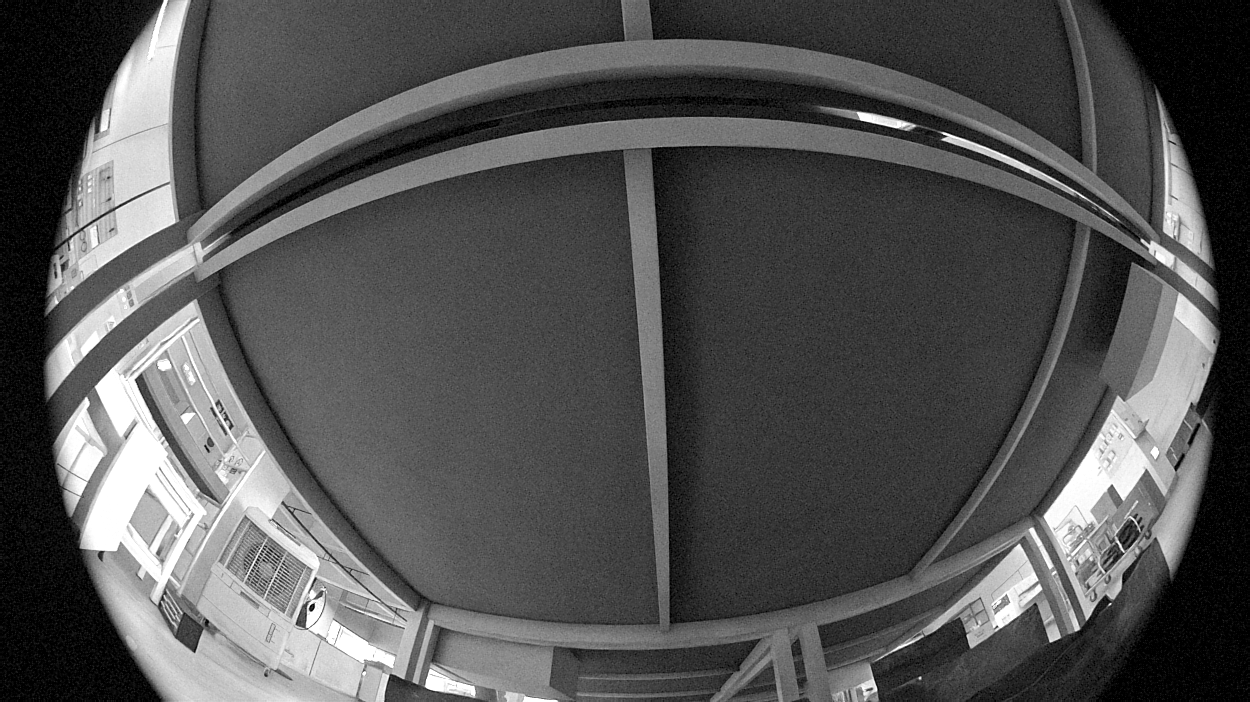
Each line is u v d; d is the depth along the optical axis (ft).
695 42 0.740
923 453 1.768
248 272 1.222
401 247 1.221
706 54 0.757
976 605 16.425
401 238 1.204
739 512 1.947
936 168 0.846
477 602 2.839
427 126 1.001
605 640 2.780
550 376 1.498
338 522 2.181
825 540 2.176
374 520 2.205
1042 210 0.980
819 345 1.411
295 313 1.351
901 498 1.988
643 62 0.777
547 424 1.625
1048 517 11.807
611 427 1.626
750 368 1.468
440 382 1.527
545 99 0.984
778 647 2.659
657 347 1.313
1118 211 0.743
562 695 2.996
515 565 2.332
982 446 1.789
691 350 1.431
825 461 1.752
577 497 1.879
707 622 2.866
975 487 2.045
